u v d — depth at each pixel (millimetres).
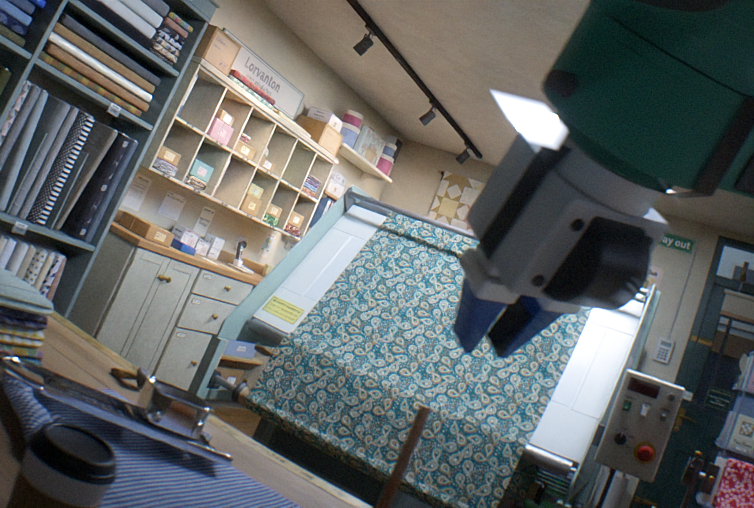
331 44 5003
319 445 2075
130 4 3472
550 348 2214
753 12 265
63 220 3336
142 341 3716
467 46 3968
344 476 2615
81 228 3415
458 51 4098
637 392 1800
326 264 2669
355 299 2505
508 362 2193
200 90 4251
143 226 3781
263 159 4657
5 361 801
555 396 2057
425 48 4282
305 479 930
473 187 6336
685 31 272
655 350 5111
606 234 294
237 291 4362
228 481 802
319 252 2726
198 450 804
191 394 900
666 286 5326
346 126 5599
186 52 3824
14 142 3037
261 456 961
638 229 308
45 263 3282
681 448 4701
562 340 2234
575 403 2024
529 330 348
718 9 264
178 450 840
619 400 1810
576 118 296
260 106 4459
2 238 3040
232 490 776
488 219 338
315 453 2705
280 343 2351
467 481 1876
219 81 4125
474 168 6482
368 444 2032
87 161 3469
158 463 764
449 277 2541
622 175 296
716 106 272
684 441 4717
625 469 1714
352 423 2092
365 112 6180
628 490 4707
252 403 2220
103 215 3546
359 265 2645
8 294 864
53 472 427
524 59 3795
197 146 4071
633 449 1731
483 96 4673
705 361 4934
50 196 3261
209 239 4614
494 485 1847
